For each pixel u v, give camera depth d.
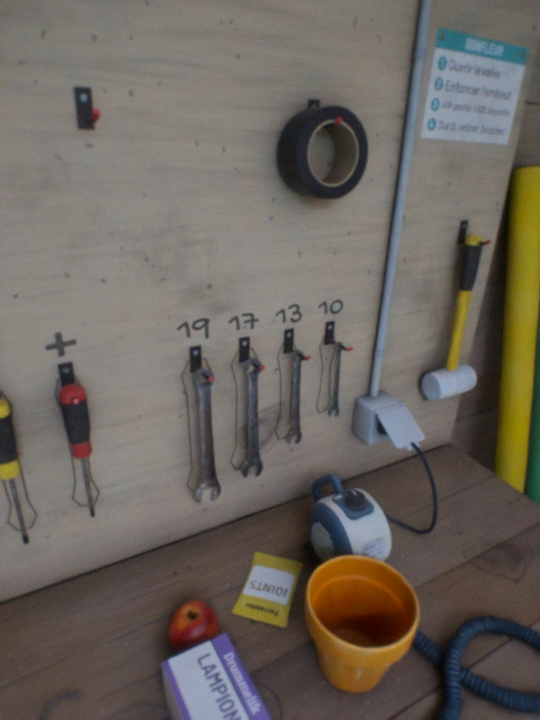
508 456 1.116
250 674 0.670
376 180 0.776
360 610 0.711
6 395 0.633
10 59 0.500
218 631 0.684
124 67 0.551
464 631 0.690
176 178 0.628
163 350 0.716
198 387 0.725
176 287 0.687
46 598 0.762
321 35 0.643
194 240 0.672
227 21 0.583
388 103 0.732
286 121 0.667
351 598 0.708
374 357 0.922
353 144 0.675
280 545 0.876
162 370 0.728
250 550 0.863
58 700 0.629
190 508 0.861
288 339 0.815
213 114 0.618
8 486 0.683
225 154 0.646
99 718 0.612
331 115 0.639
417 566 0.843
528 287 1.013
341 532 0.743
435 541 0.894
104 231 0.612
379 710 0.632
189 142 0.618
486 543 0.893
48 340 0.631
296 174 0.651
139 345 0.695
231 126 0.635
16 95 0.514
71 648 0.692
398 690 0.655
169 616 0.746
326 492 1.004
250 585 0.789
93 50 0.531
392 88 0.725
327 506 0.773
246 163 0.664
